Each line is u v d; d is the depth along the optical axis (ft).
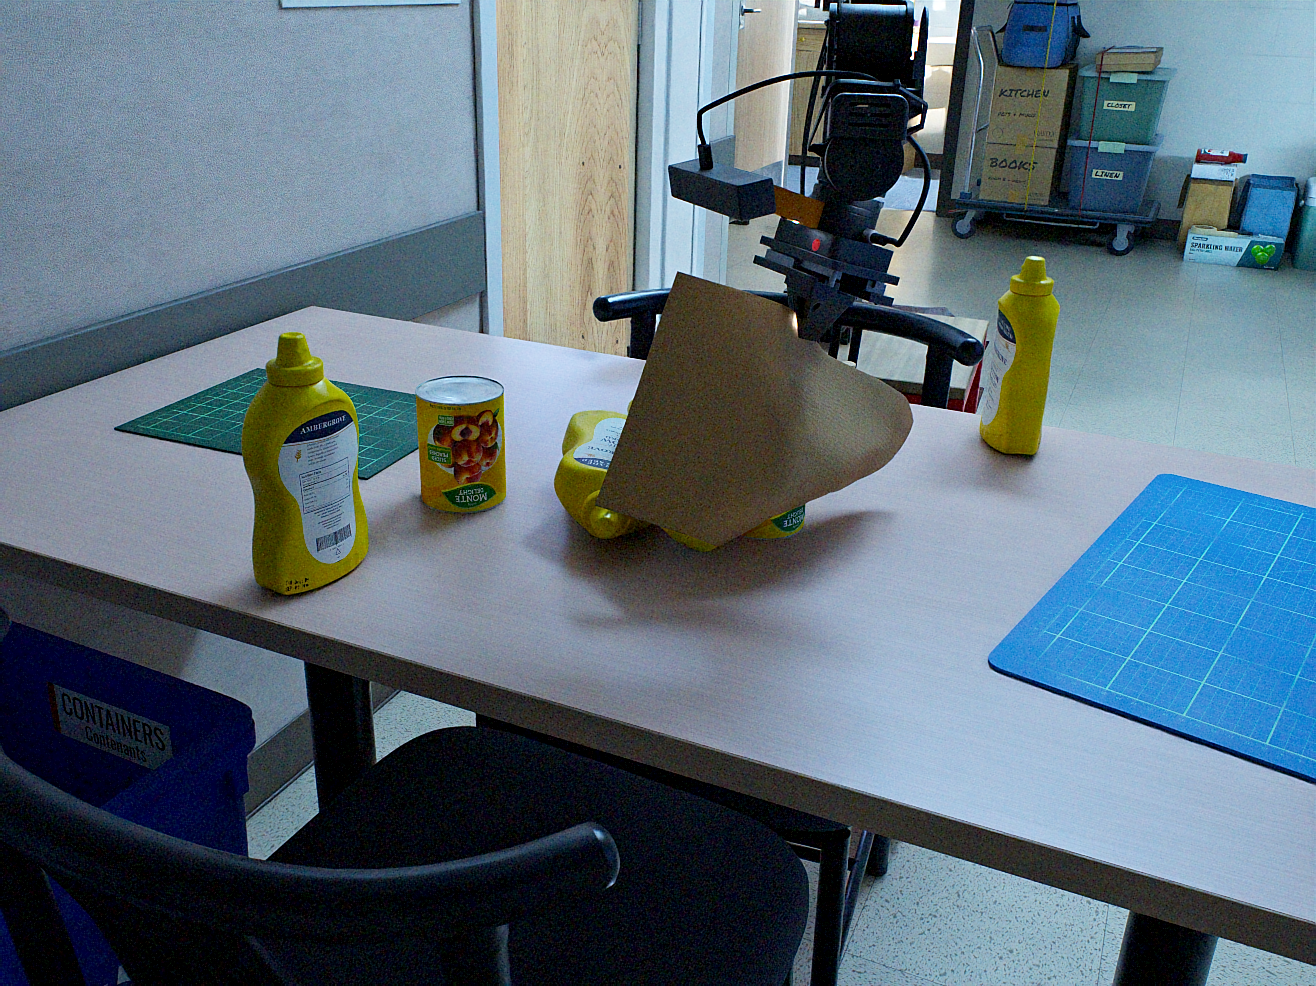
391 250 5.986
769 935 3.143
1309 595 3.091
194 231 4.842
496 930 1.788
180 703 3.766
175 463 3.722
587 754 3.887
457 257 6.542
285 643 2.856
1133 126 17.529
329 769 4.565
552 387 4.488
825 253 3.079
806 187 23.411
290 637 2.842
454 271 6.540
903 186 23.830
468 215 6.573
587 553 3.226
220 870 1.755
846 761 2.404
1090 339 14.007
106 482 3.575
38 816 1.863
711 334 3.167
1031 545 3.343
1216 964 5.123
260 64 5.005
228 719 3.615
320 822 3.509
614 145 9.539
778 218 20.387
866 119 2.852
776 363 3.191
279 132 5.181
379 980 2.971
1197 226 18.133
